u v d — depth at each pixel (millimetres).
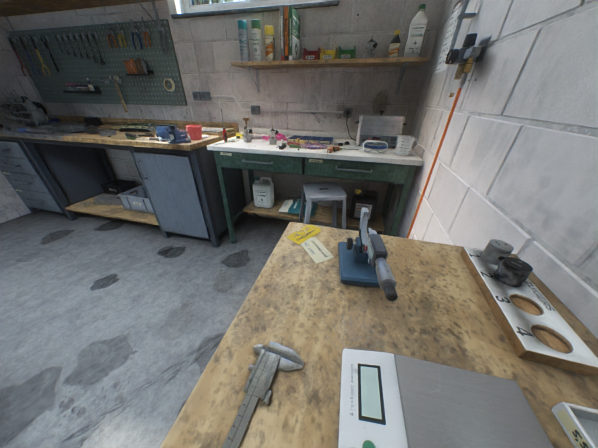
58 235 2106
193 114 2059
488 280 396
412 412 221
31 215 2443
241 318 348
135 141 1539
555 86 464
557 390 267
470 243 688
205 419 240
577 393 264
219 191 1871
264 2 1550
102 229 2203
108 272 1677
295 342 315
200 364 1112
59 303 1426
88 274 1657
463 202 774
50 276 1635
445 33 1204
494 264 435
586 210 369
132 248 1940
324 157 1348
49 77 2231
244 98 1861
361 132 1493
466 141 804
